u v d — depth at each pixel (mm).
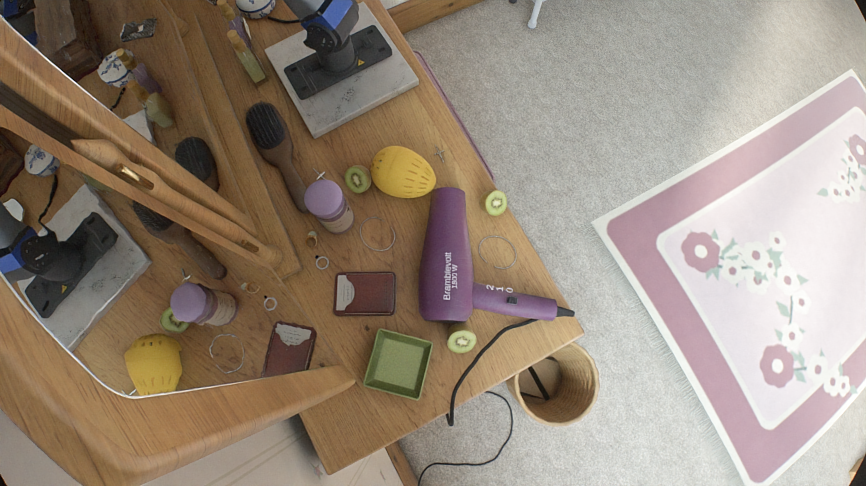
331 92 734
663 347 1354
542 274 665
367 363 632
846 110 1591
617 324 1376
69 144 398
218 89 739
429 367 630
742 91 1610
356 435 606
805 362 1324
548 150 1540
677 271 1415
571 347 1147
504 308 606
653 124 1568
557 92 1604
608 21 1695
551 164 1526
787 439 1258
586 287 1409
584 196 1493
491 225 687
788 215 1465
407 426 609
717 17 1711
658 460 1262
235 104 750
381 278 657
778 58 1659
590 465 1263
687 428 1285
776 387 1306
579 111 1582
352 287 656
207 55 759
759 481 1227
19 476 185
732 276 1408
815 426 1264
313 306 655
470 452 1279
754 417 1283
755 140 1546
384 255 675
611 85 1612
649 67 1636
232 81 763
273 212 677
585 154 1535
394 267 670
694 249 1435
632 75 1625
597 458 1269
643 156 1533
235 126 718
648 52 1655
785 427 1269
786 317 1367
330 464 595
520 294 617
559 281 1415
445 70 1632
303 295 660
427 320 600
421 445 1286
